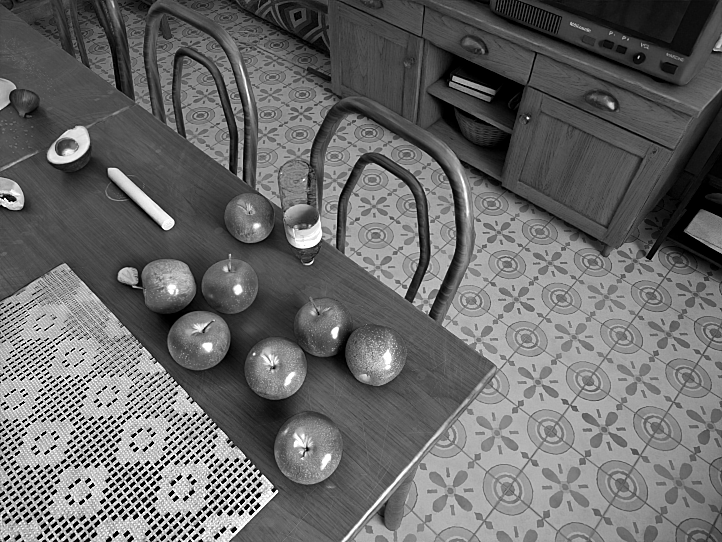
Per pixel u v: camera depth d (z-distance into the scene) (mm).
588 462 1375
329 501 592
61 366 692
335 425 593
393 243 1844
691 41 1226
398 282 1738
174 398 661
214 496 595
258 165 2098
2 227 851
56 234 841
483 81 1833
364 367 631
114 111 1043
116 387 671
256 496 595
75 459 621
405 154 2141
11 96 1005
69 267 792
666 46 1268
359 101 864
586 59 1422
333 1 1940
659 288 1723
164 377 681
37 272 794
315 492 598
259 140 2195
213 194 898
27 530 570
